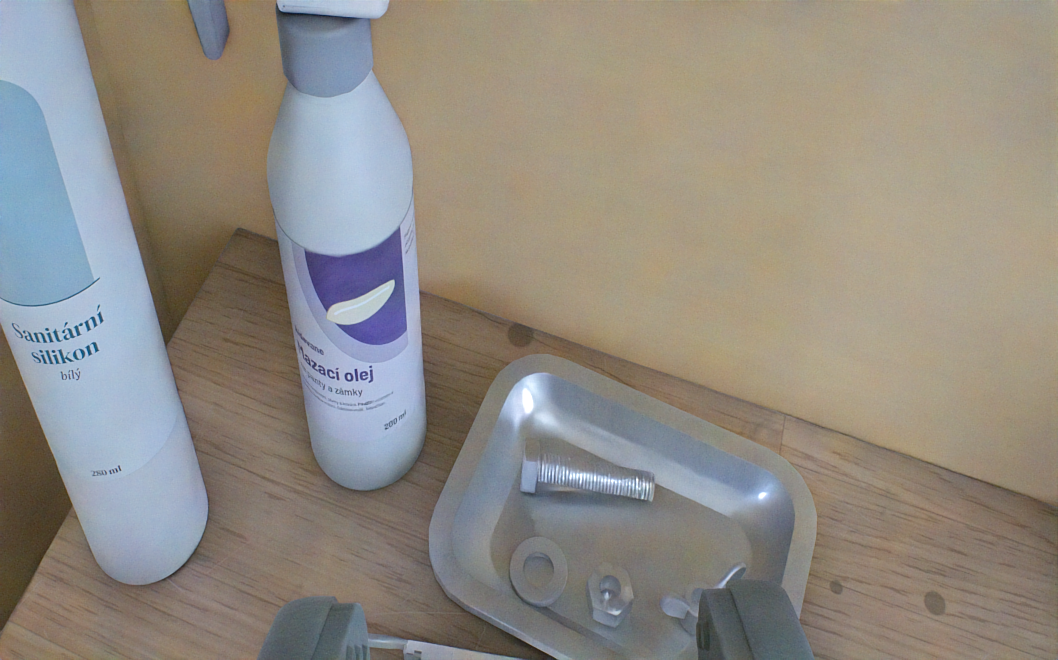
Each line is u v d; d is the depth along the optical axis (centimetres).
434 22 40.0
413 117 43.2
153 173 51.3
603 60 38.3
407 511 42.2
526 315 47.9
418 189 45.5
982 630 39.9
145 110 48.8
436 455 43.8
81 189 29.3
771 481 41.4
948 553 41.8
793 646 11.4
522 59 39.6
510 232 45.1
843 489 43.4
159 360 35.4
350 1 30.0
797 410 45.4
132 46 46.5
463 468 41.0
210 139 48.4
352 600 39.9
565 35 38.3
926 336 40.6
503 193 43.9
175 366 46.1
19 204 28.1
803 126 37.1
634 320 45.6
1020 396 40.7
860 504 43.0
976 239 37.3
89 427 33.9
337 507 42.2
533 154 42.1
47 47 26.6
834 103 36.1
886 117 35.7
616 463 43.4
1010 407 41.2
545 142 41.5
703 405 45.7
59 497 50.9
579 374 43.8
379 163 33.5
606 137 40.3
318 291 35.5
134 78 47.7
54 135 27.8
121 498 36.4
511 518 41.8
